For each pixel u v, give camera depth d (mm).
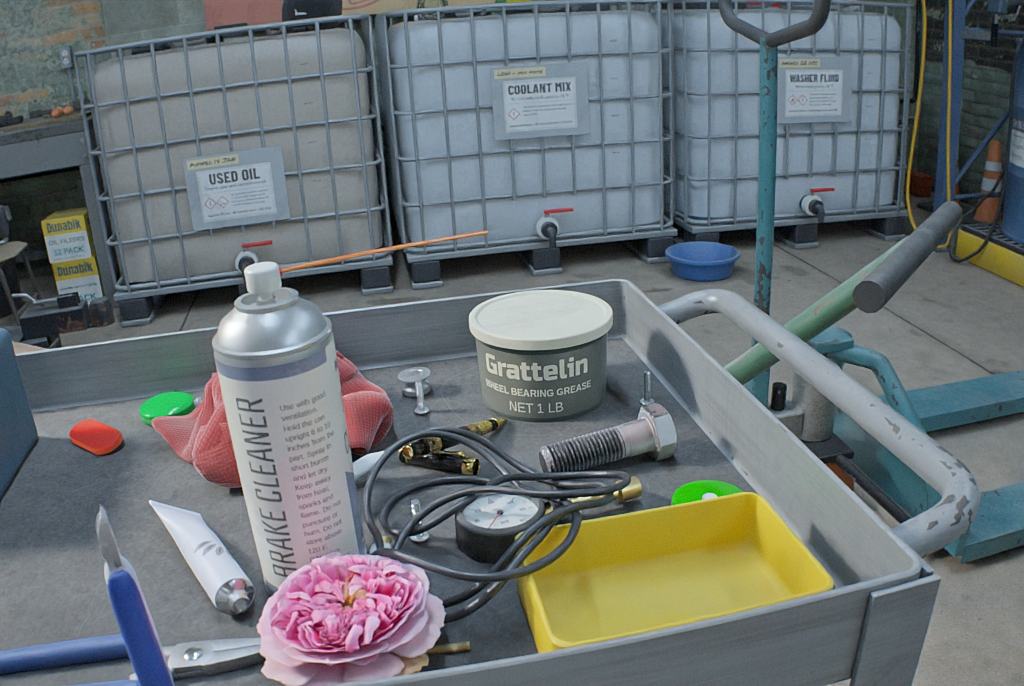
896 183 4592
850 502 441
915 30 4681
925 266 3530
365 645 404
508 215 3554
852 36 3518
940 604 1542
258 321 417
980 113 4333
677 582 473
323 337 431
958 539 1571
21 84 3890
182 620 461
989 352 2641
